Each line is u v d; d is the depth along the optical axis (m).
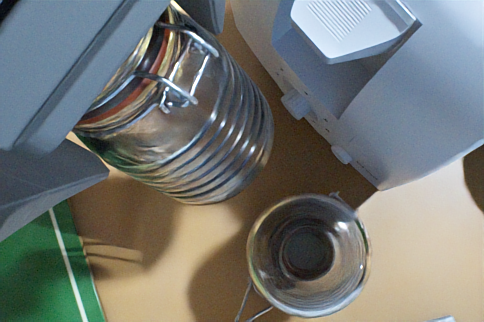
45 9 0.051
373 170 0.284
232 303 0.341
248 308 0.340
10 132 0.055
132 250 0.350
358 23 0.186
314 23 0.192
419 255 0.335
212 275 0.344
